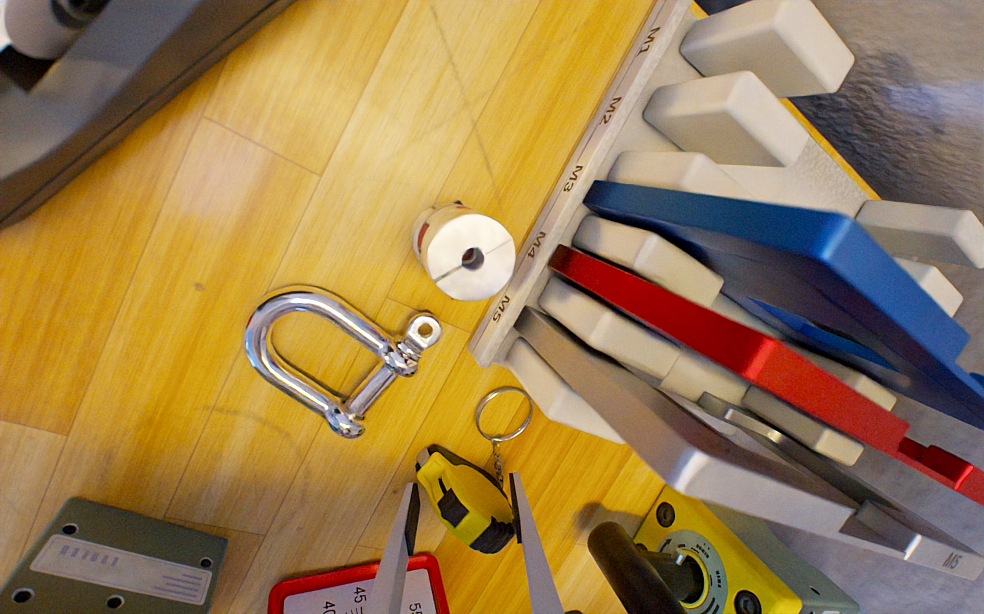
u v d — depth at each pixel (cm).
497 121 18.0
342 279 17.9
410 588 21.9
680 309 12.2
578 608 28.8
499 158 18.5
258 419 18.5
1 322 14.7
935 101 20.2
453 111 17.4
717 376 25.3
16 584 13.5
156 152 14.7
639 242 15.6
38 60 11.5
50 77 10.7
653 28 17.7
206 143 15.1
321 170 16.5
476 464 22.7
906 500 24.7
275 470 19.4
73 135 11.3
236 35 12.9
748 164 17.8
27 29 9.6
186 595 16.4
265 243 16.6
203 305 16.6
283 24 14.8
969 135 21.0
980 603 20.9
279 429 18.9
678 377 24.3
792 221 10.4
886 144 25.0
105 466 17.1
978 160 22.2
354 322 17.4
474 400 21.6
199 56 12.3
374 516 21.7
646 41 17.7
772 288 15.2
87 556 15.4
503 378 21.7
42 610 13.3
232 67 14.7
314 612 20.2
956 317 26.1
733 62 17.3
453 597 25.0
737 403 26.5
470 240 15.0
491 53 17.2
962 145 21.8
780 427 23.9
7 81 10.5
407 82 16.6
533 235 19.3
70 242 14.7
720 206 12.4
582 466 25.1
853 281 10.1
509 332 20.1
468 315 20.1
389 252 18.2
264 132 15.6
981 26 15.7
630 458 26.1
